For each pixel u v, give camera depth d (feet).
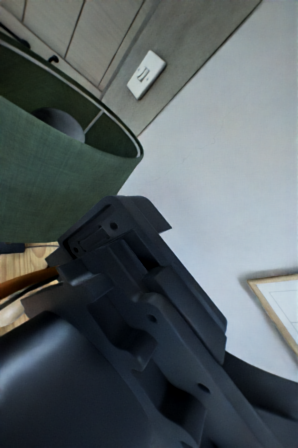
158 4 1.008
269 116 0.577
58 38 1.688
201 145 0.754
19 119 0.244
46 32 1.655
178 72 0.866
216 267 0.676
